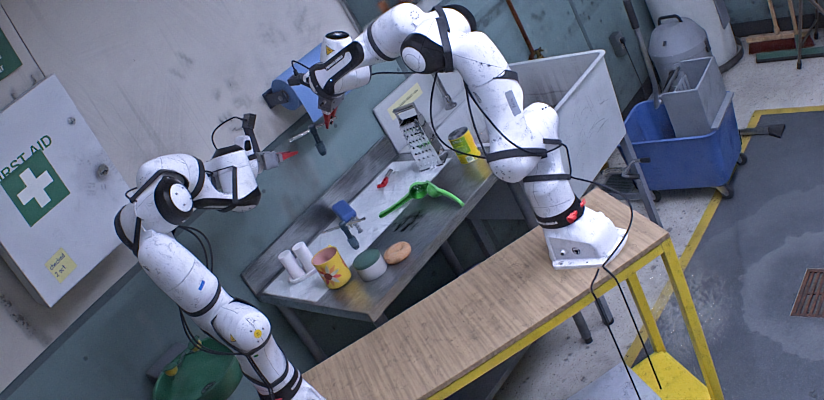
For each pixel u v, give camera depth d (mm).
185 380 2200
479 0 3312
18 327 1958
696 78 3199
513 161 1769
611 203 2085
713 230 3046
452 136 2556
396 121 2939
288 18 2627
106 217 2002
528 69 3126
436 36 1754
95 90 2140
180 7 2336
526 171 1790
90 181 1970
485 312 1950
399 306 2964
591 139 2776
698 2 3970
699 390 2202
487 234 3318
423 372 1861
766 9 4149
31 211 1848
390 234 2409
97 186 1985
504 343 1808
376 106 2882
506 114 1778
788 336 2363
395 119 2936
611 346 2793
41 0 2010
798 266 2605
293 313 2545
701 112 2970
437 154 2641
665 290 2897
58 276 1898
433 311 2067
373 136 2887
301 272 2425
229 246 2459
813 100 3434
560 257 1959
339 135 2777
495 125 1795
